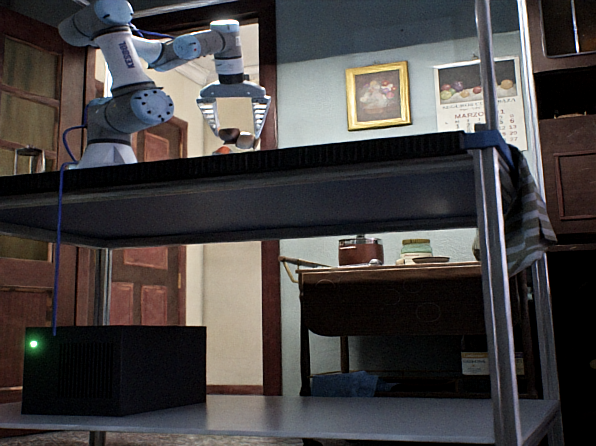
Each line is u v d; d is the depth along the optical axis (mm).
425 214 2066
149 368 1802
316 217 2090
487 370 2193
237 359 4867
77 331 1762
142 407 1760
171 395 1875
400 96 2884
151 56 1747
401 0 2967
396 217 2112
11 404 2044
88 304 3967
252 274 4951
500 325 1260
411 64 2899
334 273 2326
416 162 1373
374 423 1487
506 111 2733
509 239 1586
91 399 1713
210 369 4917
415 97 2867
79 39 1635
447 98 2818
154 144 4699
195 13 3272
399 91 2889
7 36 3102
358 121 2922
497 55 2791
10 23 3115
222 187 1495
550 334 1977
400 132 2859
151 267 4522
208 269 5067
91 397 1714
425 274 2230
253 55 4985
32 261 3044
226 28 1739
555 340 2116
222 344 4924
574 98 2645
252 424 1501
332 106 2977
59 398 1742
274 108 3047
